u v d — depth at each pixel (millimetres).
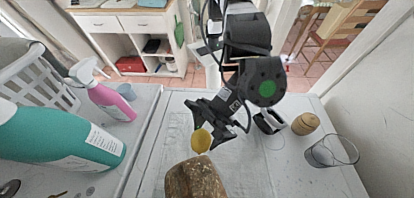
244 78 192
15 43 384
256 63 165
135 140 459
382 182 377
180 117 501
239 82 209
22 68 354
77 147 280
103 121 507
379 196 382
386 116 376
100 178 392
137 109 537
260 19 218
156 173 390
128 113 468
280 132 457
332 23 1513
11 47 388
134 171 401
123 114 455
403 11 340
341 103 517
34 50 369
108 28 1386
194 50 742
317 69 2025
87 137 297
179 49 1694
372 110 412
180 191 290
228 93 246
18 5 1317
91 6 1246
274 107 519
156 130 480
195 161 345
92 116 522
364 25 2800
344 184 364
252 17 236
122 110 442
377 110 399
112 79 2003
